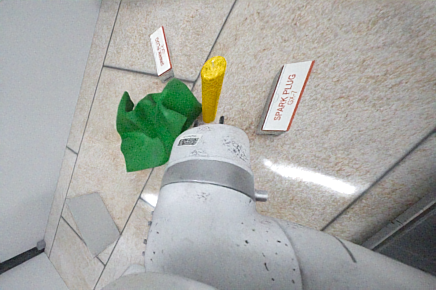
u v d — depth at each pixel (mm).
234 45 211
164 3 261
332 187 172
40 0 261
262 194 97
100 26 347
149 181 306
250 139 210
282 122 171
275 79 183
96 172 394
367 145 156
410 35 138
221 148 109
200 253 71
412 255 128
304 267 58
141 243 330
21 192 419
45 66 315
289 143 188
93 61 368
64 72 351
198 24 234
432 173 138
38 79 317
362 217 162
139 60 297
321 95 171
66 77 360
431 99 135
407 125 143
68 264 509
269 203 204
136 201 328
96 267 425
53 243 557
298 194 187
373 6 148
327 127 170
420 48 136
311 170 180
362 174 159
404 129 144
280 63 187
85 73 388
